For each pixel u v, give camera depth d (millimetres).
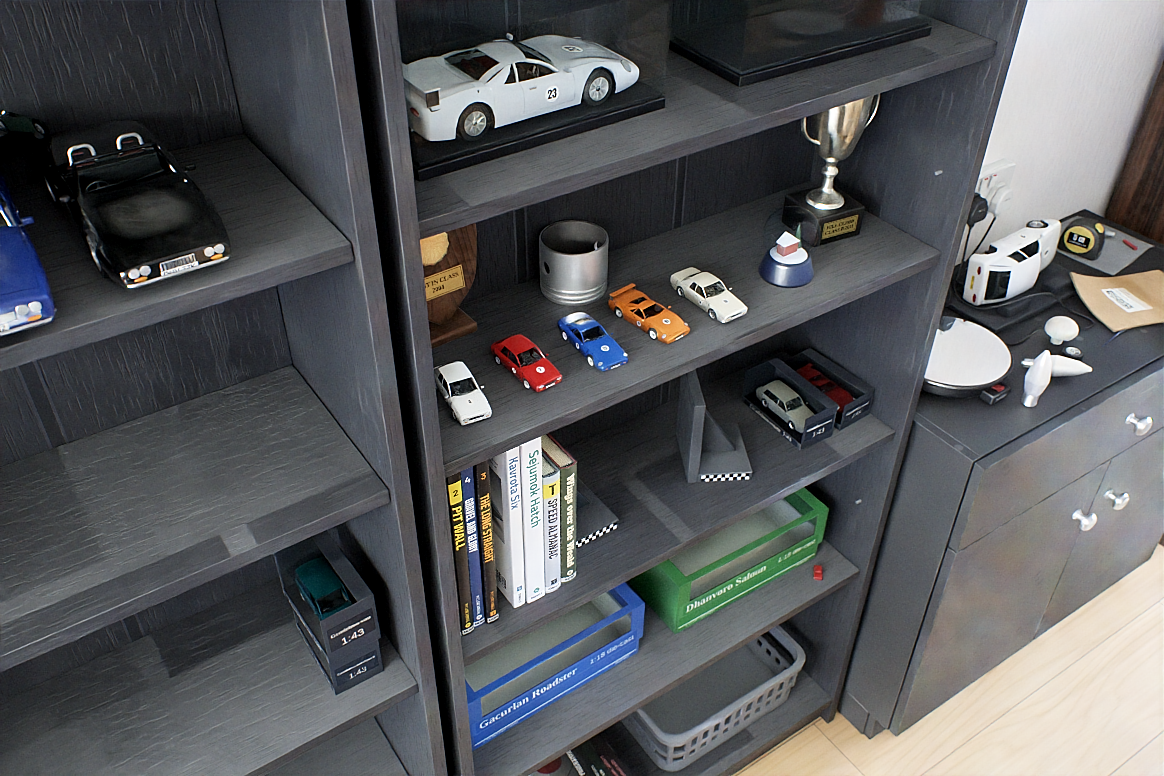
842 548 1824
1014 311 1818
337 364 1046
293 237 875
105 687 1240
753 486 1509
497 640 1293
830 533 1838
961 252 1965
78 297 802
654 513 1466
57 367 1050
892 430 1608
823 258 1395
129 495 1038
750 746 1937
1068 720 2080
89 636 1250
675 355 1224
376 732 1550
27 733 1193
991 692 2128
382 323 916
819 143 1359
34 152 906
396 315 959
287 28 817
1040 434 1598
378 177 873
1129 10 1854
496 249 1292
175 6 936
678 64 1176
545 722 1564
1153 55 1982
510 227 1287
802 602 1745
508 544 1269
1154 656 2203
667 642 1679
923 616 1768
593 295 1300
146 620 1286
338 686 1224
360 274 881
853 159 1484
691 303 1309
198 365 1139
